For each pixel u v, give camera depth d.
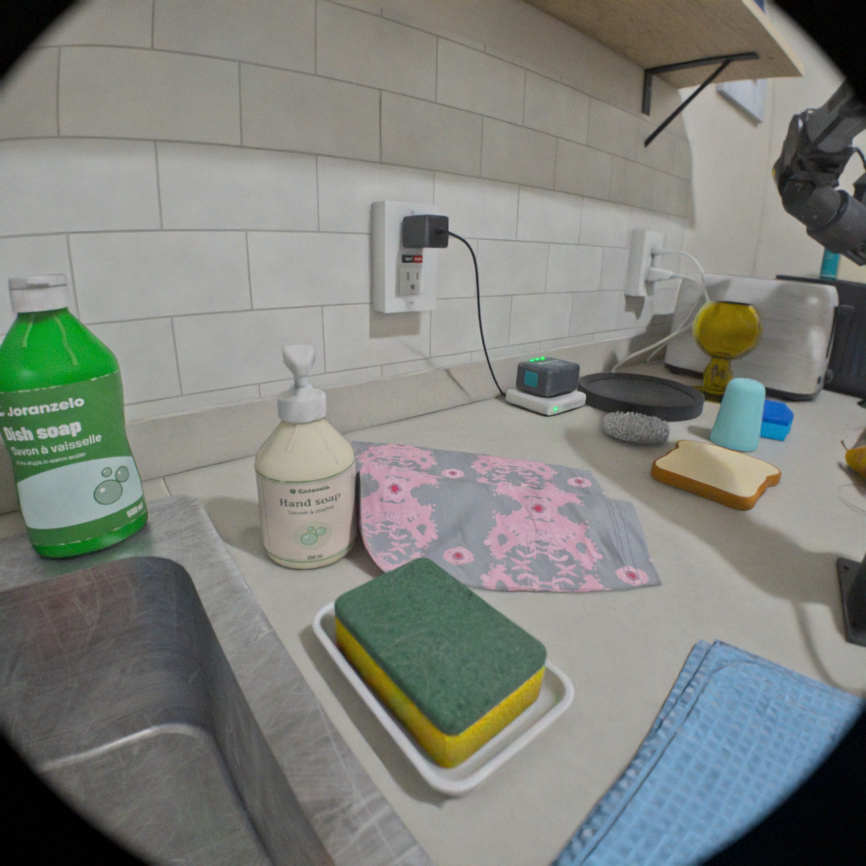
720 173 1.001
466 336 0.633
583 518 0.357
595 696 0.220
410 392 0.590
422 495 0.382
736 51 0.602
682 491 0.425
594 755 0.190
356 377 0.543
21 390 0.260
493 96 0.553
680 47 0.626
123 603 0.315
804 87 1.043
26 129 0.297
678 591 0.294
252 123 0.400
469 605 0.234
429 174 0.529
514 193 0.617
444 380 0.621
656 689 0.222
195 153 0.379
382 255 0.497
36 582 0.277
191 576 0.296
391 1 0.446
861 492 0.416
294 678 0.225
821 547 0.333
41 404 0.267
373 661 0.210
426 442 0.526
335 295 0.499
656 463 0.453
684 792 0.163
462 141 0.544
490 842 0.156
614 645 0.252
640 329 0.923
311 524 0.298
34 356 0.262
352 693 0.222
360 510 0.313
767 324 0.710
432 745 0.181
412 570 0.260
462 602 0.236
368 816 0.162
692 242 0.988
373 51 0.447
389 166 0.496
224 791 0.301
